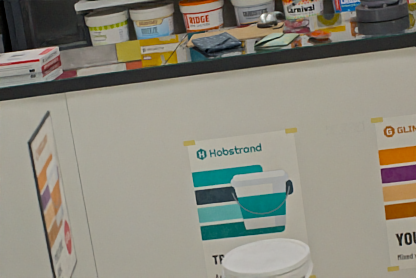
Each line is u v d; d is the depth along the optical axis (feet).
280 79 14.101
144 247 14.863
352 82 14.006
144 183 14.643
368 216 14.411
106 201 14.764
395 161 14.191
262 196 14.504
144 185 14.649
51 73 14.951
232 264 10.259
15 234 15.028
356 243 14.518
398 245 14.460
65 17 29.448
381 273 14.581
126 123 14.470
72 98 14.469
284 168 14.378
